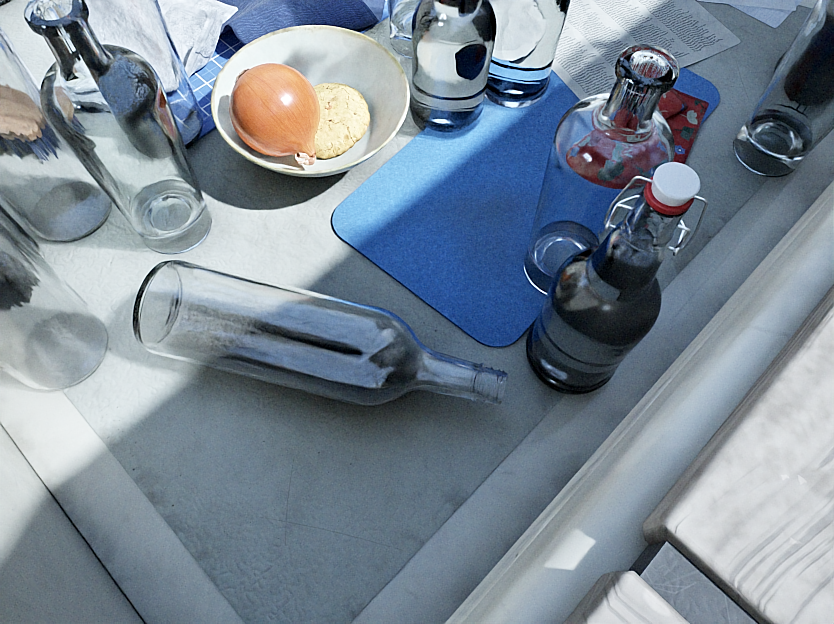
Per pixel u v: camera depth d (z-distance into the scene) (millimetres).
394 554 453
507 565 100
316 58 619
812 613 60
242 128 535
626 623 59
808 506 65
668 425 78
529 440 495
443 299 545
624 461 77
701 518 64
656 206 325
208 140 624
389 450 487
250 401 503
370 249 567
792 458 67
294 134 538
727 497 65
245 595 439
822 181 619
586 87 664
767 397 70
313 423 496
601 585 63
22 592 315
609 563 69
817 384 71
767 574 62
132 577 444
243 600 437
